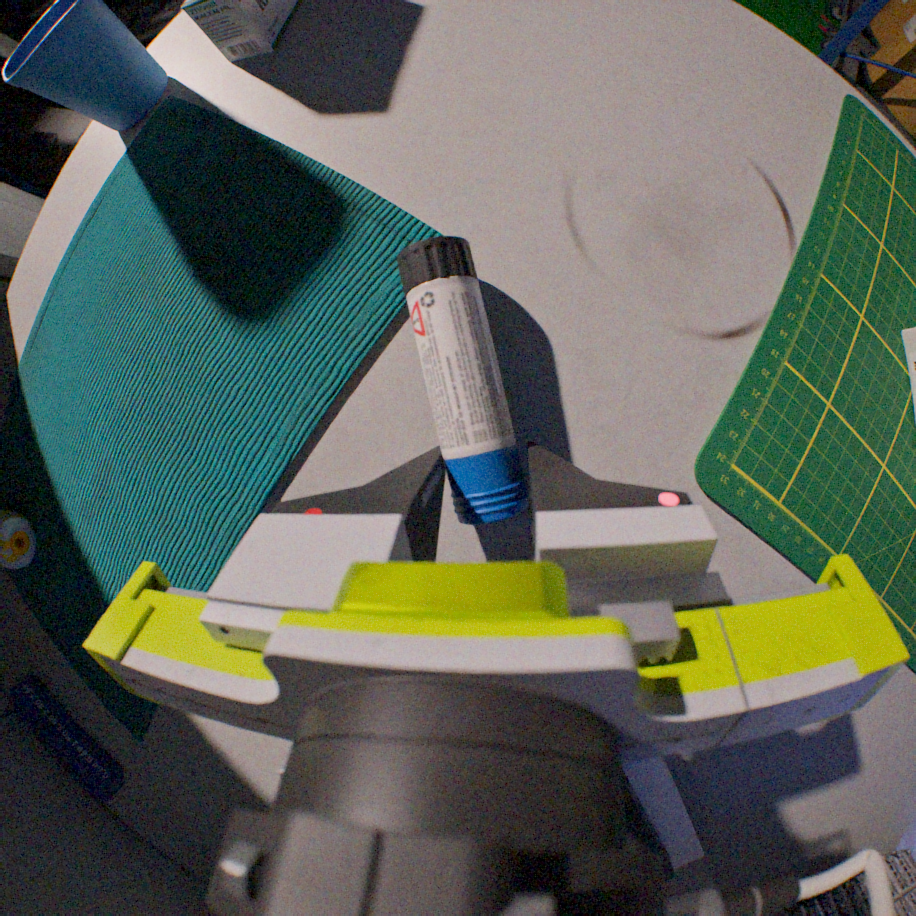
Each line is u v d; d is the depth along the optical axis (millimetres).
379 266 152
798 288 136
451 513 161
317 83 147
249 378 161
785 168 131
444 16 137
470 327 129
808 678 55
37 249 171
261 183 152
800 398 141
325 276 154
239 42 132
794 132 127
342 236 152
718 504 151
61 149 764
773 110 127
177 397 166
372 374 159
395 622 57
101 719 202
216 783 194
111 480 174
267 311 158
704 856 170
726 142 134
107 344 168
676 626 62
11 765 180
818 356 138
